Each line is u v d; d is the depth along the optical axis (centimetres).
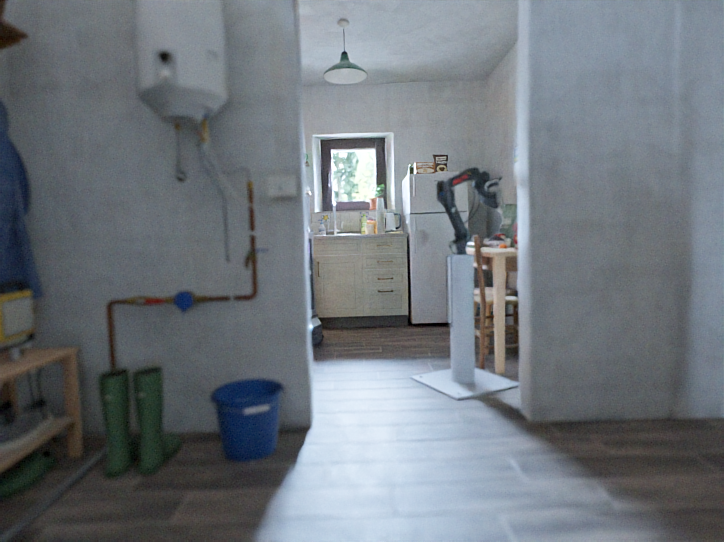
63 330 208.7
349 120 487.0
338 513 146.4
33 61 200.3
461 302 263.6
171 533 138.8
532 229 206.2
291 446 195.0
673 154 203.7
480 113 486.7
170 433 197.5
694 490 153.3
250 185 197.8
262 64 200.8
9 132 200.8
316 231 494.0
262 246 206.4
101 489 165.1
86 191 204.3
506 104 419.4
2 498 159.9
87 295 207.9
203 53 171.6
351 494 157.1
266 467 177.5
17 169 194.6
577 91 201.8
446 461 178.0
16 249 184.9
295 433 208.0
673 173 204.3
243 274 207.2
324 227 482.2
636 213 206.0
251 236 199.5
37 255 206.4
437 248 435.6
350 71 355.6
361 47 389.6
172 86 168.0
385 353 346.7
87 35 199.8
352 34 363.9
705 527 134.2
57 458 190.4
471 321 265.5
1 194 174.8
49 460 181.0
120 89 201.6
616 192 205.1
